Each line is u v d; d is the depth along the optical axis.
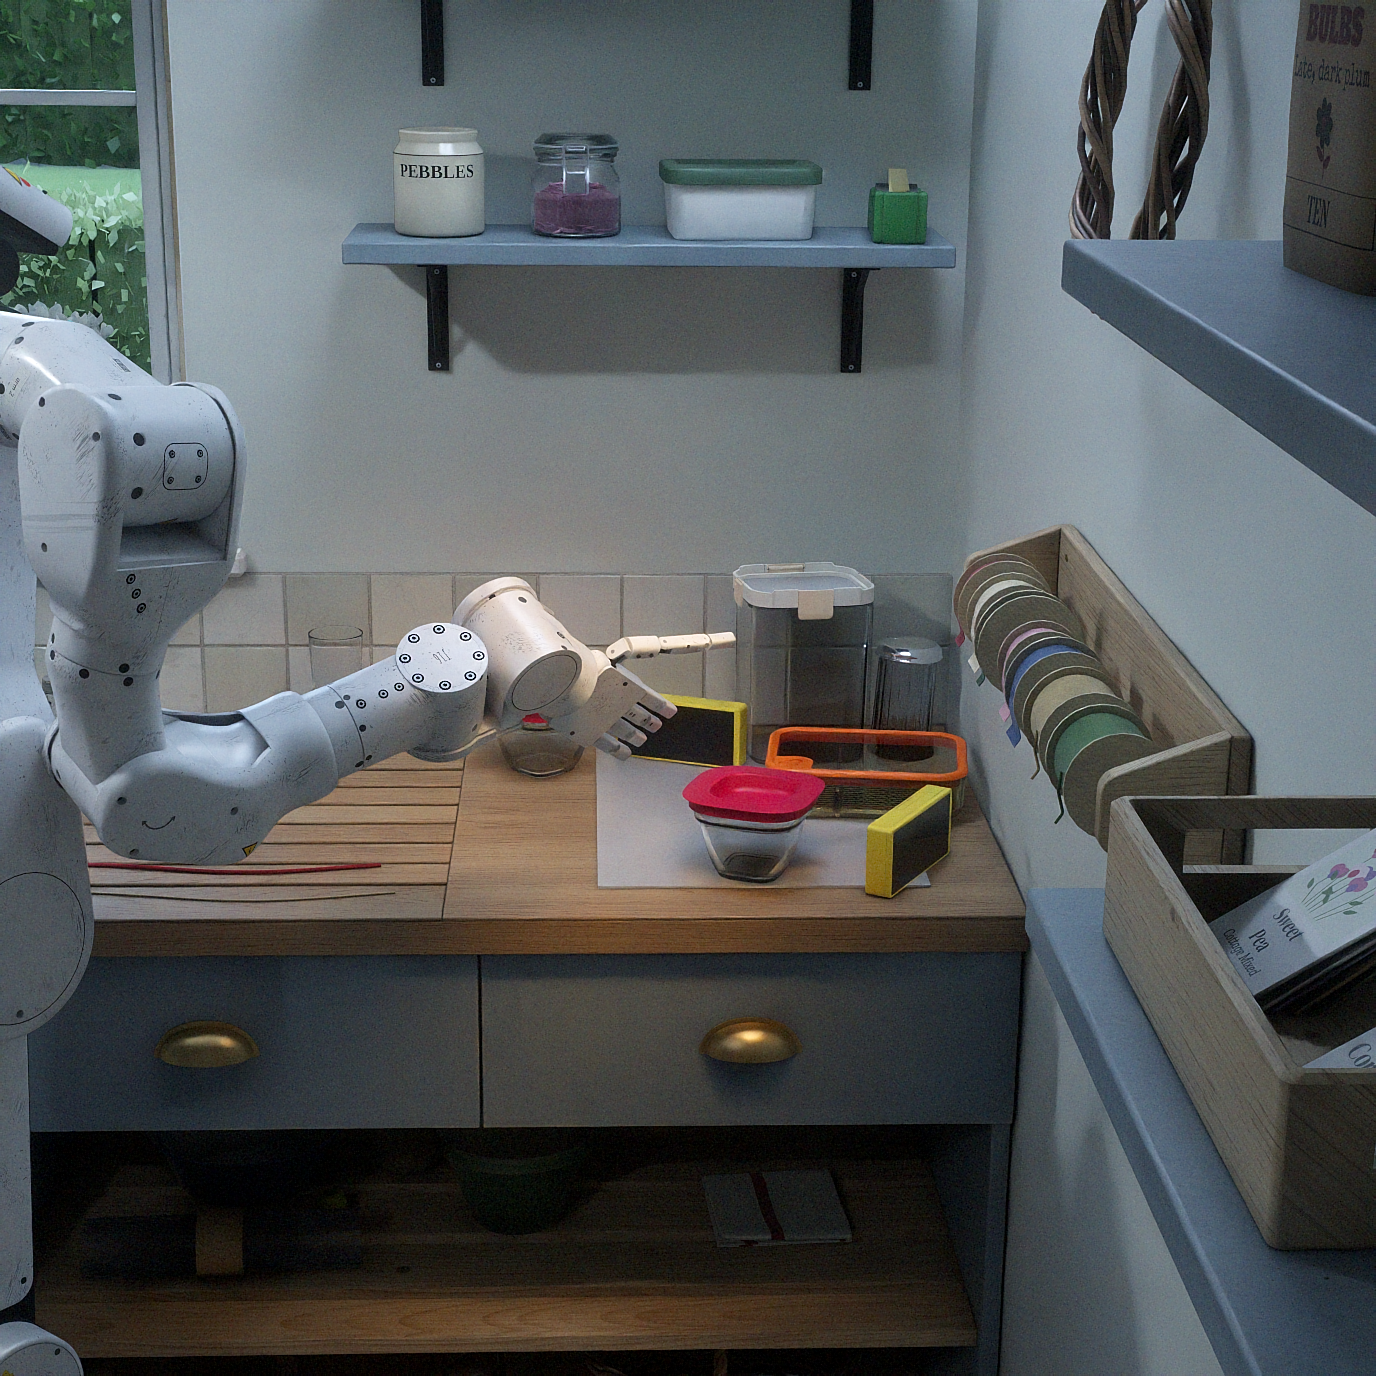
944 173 2.807
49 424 1.763
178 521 1.838
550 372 2.855
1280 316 0.897
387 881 2.475
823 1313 2.642
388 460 2.878
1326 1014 1.062
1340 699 1.431
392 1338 2.588
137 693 1.844
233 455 1.827
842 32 2.756
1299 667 1.513
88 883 2.007
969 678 2.812
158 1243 2.784
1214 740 1.613
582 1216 2.836
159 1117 2.460
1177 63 1.825
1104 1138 2.083
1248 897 1.155
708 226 2.661
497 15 2.735
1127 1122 0.996
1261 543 1.597
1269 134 1.579
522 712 2.102
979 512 2.740
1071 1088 2.224
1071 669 1.820
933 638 2.958
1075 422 2.203
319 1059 2.448
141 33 3.099
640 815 2.662
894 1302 2.665
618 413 2.873
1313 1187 0.875
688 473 2.897
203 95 2.748
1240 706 1.649
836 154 2.795
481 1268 2.723
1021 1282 2.482
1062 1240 2.268
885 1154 2.991
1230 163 1.675
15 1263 2.091
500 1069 2.460
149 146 3.140
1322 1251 0.885
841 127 2.787
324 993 2.428
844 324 2.847
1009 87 2.546
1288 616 1.536
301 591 2.908
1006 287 2.564
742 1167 2.954
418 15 2.732
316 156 2.772
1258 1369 0.811
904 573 2.940
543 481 2.893
